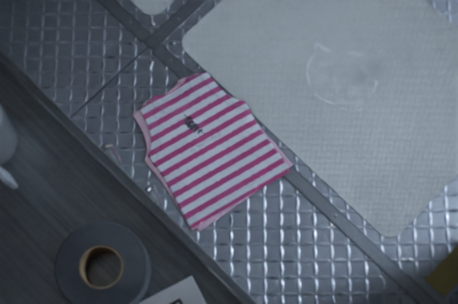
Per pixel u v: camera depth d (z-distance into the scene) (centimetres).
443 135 181.2
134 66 185.5
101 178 123.6
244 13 188.0
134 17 188.2
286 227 177.2
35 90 123.8
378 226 176.9
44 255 121.1
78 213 122.4
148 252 121.1
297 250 176.1
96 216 122.3
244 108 182.4
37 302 119.6
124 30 187.5
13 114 125.9
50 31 187.6
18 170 124.0
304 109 182.8
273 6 188.3
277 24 187.3
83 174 123.7
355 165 179.9
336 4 188.3
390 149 180.6
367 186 178.8
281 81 184.3
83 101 183.8
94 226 116.8
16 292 119.9
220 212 177.8
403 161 180.0
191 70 185.2
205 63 185.4
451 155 180.2
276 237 176.7
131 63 185.7
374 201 178.1
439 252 175.7
